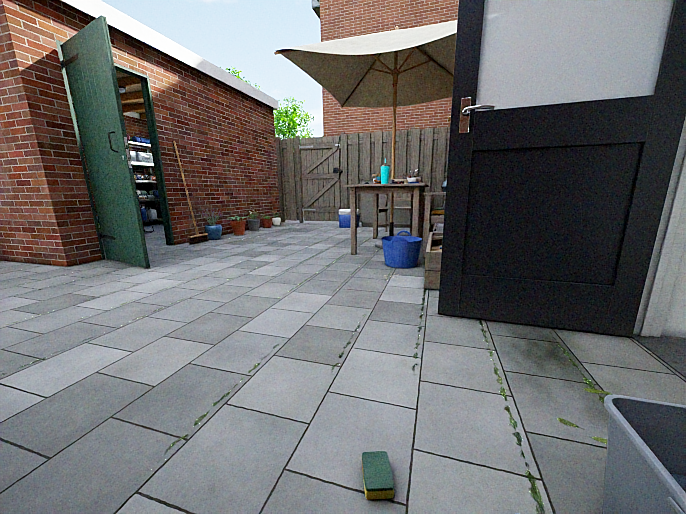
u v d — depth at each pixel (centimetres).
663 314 130.7
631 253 125.7
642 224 122.2
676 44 107.3
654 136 114.9
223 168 467.7
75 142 276.7
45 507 63.7
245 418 88.3
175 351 126.3
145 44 335.2
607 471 57.0
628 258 126.4
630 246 125.2
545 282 139.1
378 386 102.1
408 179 306.0
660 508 43.1
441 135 529.7
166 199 373.0
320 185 621.6
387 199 472.5
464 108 129.5
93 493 66.6
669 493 41.3
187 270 259.5
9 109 251.4
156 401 95.9
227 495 65.8
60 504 64.3
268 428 84.4
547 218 134.2
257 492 66.4
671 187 120.1
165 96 363.0
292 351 125.2
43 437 82.2
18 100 245.7
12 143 260.1
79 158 280.5
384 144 565.5
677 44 107.2
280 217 646.8
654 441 56.0
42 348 130.0
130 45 319.4
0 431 84.4
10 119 253.8
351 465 72.7
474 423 85.4
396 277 231.1
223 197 471.6
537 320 144.1
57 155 264.3
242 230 472.7
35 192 265.9
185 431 83.7
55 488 67.8
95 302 184.9
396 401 94.7
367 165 581.1
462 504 63.4
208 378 107.6
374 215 414.9
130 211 258.1
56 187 265.0
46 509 63.3
